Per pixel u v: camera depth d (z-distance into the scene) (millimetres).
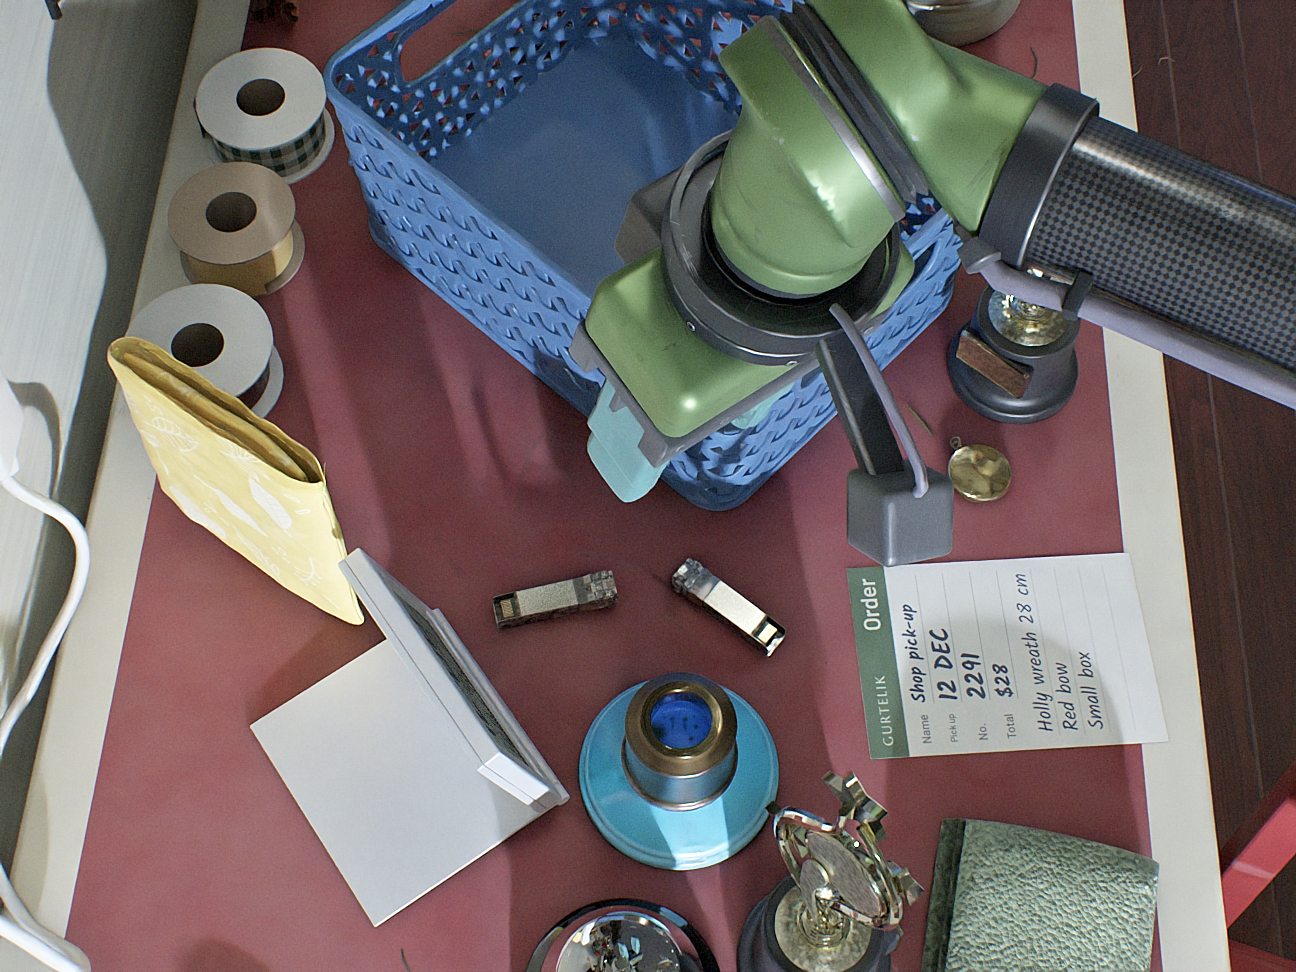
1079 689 858
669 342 558
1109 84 1039
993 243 464
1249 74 2020
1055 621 875
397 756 834
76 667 859
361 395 933
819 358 544
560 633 870
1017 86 462
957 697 856
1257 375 450
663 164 998
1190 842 824
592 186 990
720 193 527
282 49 1045
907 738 846
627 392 583
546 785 800
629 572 886
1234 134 1979
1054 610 878
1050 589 884
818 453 919
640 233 592
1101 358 949
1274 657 1681
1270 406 1812
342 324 954
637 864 816
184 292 924
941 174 461
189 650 864
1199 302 449
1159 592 884
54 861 814
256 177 960
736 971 793
